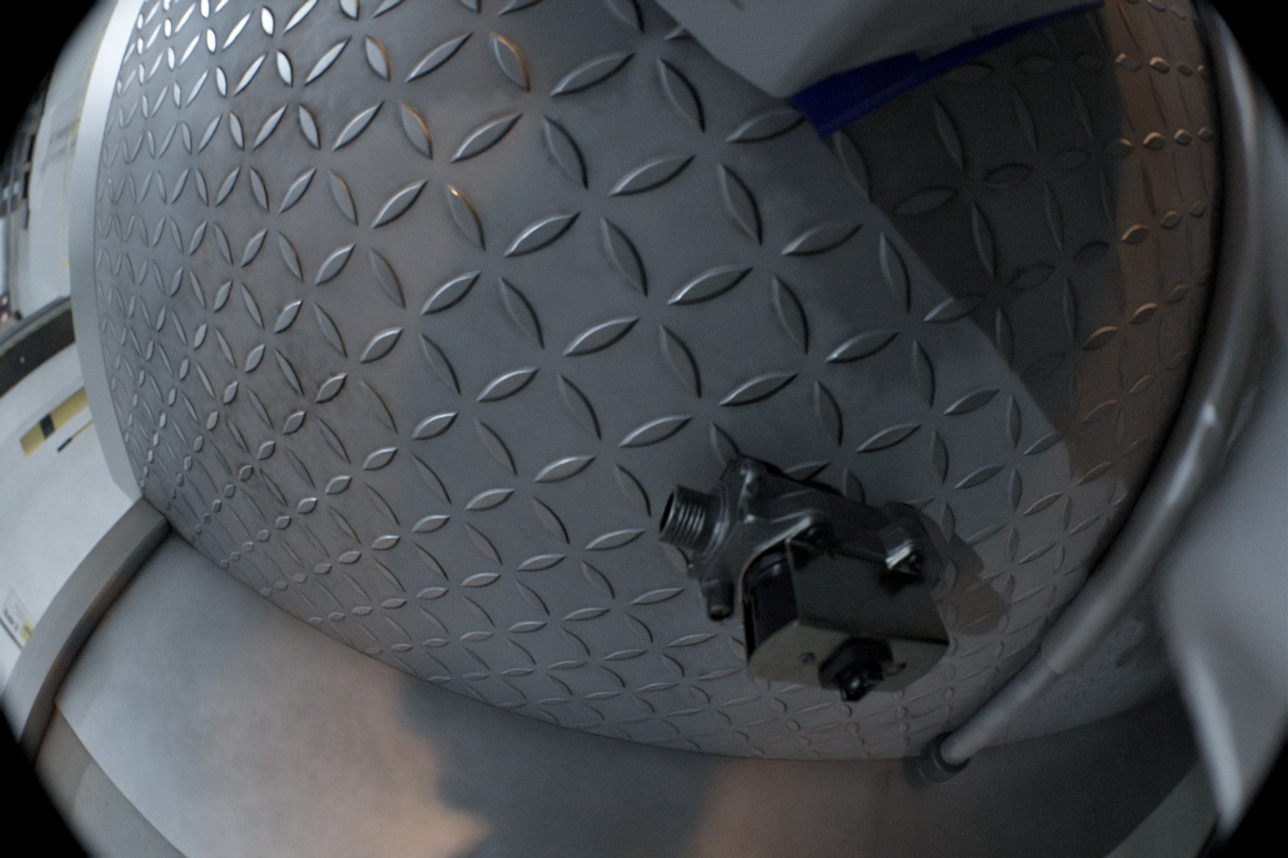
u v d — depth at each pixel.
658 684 0.253
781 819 0.262
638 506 0.186
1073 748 0.327
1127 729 0.345
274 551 0.236
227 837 0.101
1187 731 0.298
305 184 0.125
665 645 0.231
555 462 0.178
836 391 0.155
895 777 0.305
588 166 0.125
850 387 0.154
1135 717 0.368
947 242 0.125
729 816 0.260
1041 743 0.341
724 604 0.141
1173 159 0.074
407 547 0.212
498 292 0.147
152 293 0.146
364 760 0.212
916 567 0.136
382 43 0.099
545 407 0.167
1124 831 0.164
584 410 0.166
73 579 0.129
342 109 0.111
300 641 0.262
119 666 0.131
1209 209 0.075
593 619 0.224
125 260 0.133
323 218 0.133
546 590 0.216
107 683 0.111
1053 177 0.103
